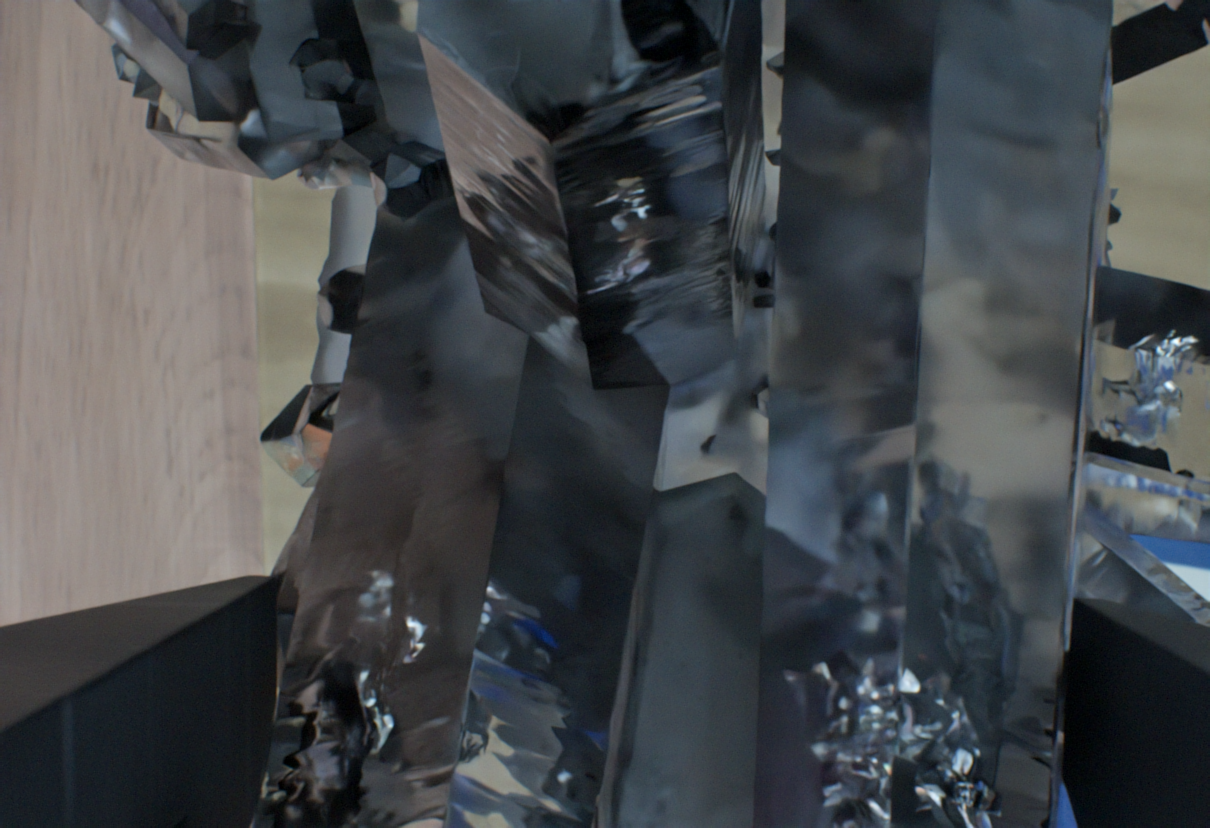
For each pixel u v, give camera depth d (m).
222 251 1.211
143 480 1.266
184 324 1.229
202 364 1.236
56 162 1.208
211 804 0.130
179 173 1.200
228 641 0.131
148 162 1.200
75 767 0.108
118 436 1.259
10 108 1.201
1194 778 0.120
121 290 1.228
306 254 0.349
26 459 1.272
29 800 0.102
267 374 0.357
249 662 0.136
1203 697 0.119
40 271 1.231
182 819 0.125
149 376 1.243
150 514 1.273
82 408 1.256
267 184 0.346
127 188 1.207
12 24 1.185
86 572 1.292
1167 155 0.324
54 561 1.292
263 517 0.367
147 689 0.117
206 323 1.227
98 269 1.226
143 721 0.117
